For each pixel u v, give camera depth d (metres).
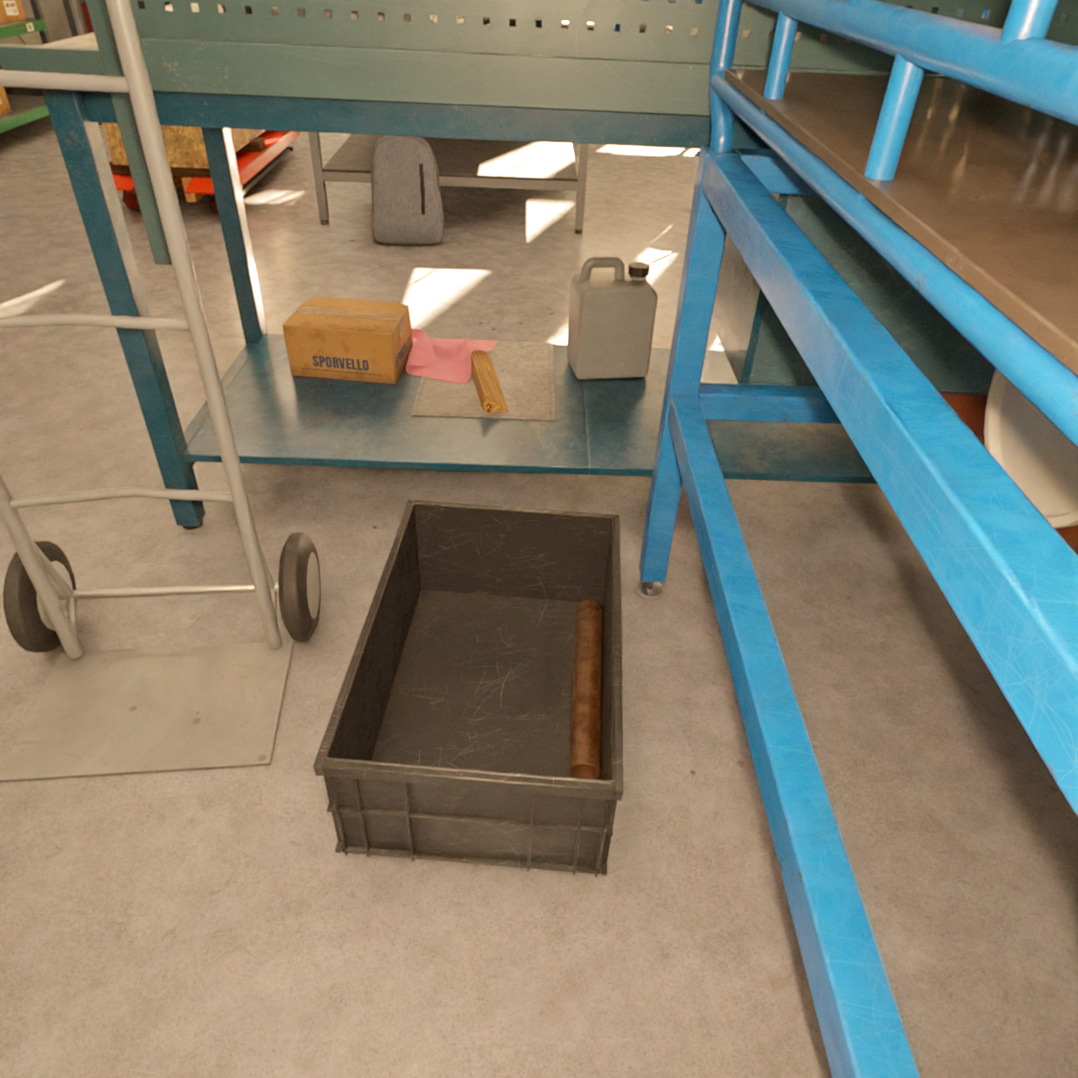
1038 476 1.015
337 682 1.409
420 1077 0.934
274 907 1.087
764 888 1.137
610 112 1.249
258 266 3.036
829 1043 0.589
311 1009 0.988
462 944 1.058
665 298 2.944
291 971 1.022
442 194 3.934
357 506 1.831
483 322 2.700
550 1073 0.943
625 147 4.946
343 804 1.079
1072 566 0.396
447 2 1.129
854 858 1.180
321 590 1.599
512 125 1.260
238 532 1.737
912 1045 0.983
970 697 1.442
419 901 1.101
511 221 3.625
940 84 1.012
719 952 1.063
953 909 1.124
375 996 1.002
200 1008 0.983
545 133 1.268
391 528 1.770
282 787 1.236
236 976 1.014
